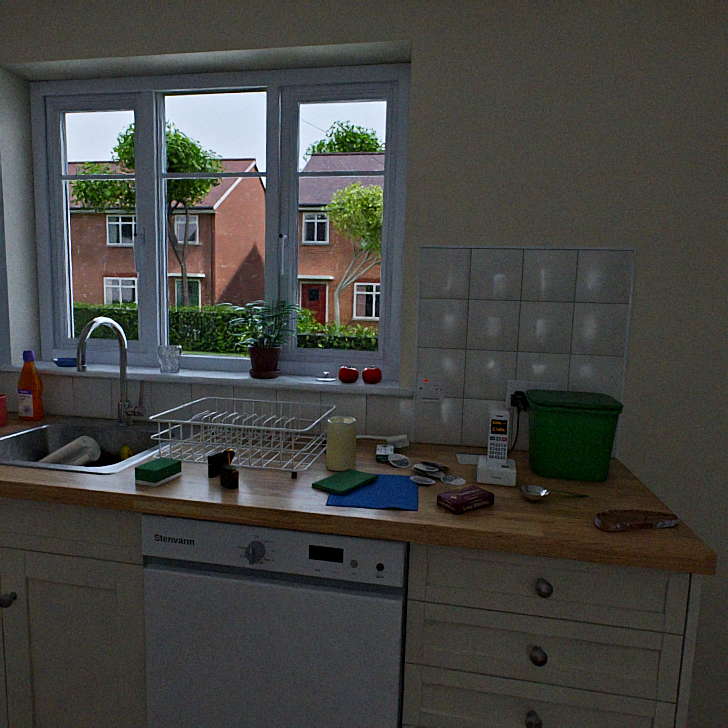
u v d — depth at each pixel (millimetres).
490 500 1105
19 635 1257
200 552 1119
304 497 1122
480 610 1043
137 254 1815
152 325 1861
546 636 1033
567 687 1031
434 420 1579
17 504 1215
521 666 1041
